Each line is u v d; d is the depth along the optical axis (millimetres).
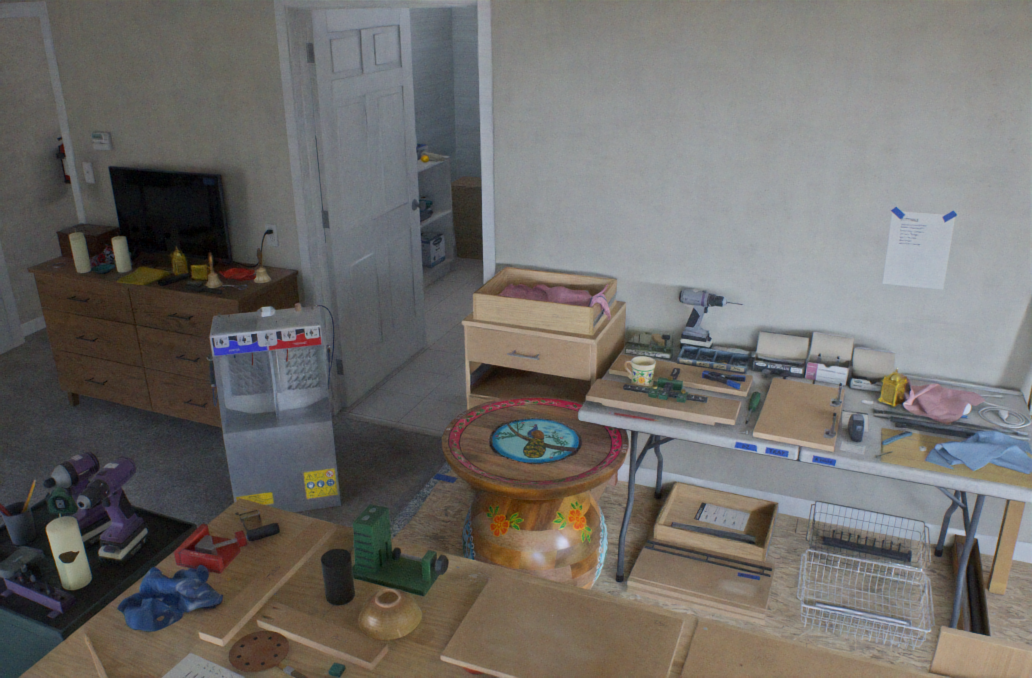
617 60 3243
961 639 1640
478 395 3544
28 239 5583
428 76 6565
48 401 4757
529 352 3346
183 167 4286
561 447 2939
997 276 2995
